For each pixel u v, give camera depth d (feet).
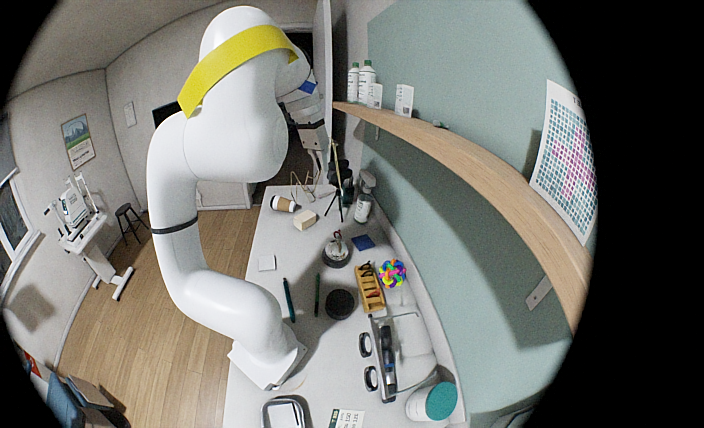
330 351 1.137
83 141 3.441
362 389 0.846
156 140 0.467
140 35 2.958
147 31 2.985
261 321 0.577
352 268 1.791
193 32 3.722
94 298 3.369
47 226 1.815
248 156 0.421
